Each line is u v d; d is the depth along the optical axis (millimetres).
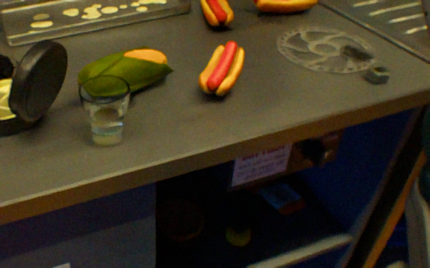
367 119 596
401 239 1157
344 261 926
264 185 993
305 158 652
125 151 532
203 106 597
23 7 908
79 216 540
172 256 870
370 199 805
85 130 570
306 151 638
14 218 493
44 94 535
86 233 564
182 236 854
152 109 598
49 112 608
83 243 574
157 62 619
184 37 766
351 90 605
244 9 848
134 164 512
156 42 757
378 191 791
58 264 584
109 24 808
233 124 561
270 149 612
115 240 591
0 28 847
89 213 543
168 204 925
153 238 616
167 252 879
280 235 893
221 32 773
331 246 863
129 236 596
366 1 881
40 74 500
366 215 832
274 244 876
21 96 487
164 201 989
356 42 713
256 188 988
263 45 726
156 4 883
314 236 884
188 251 877
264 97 605
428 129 423
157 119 580
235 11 843
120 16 805
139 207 566
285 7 799
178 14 847
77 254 584
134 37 778
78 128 575
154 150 530
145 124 573
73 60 724
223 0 814
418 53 694
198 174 1052
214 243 889
